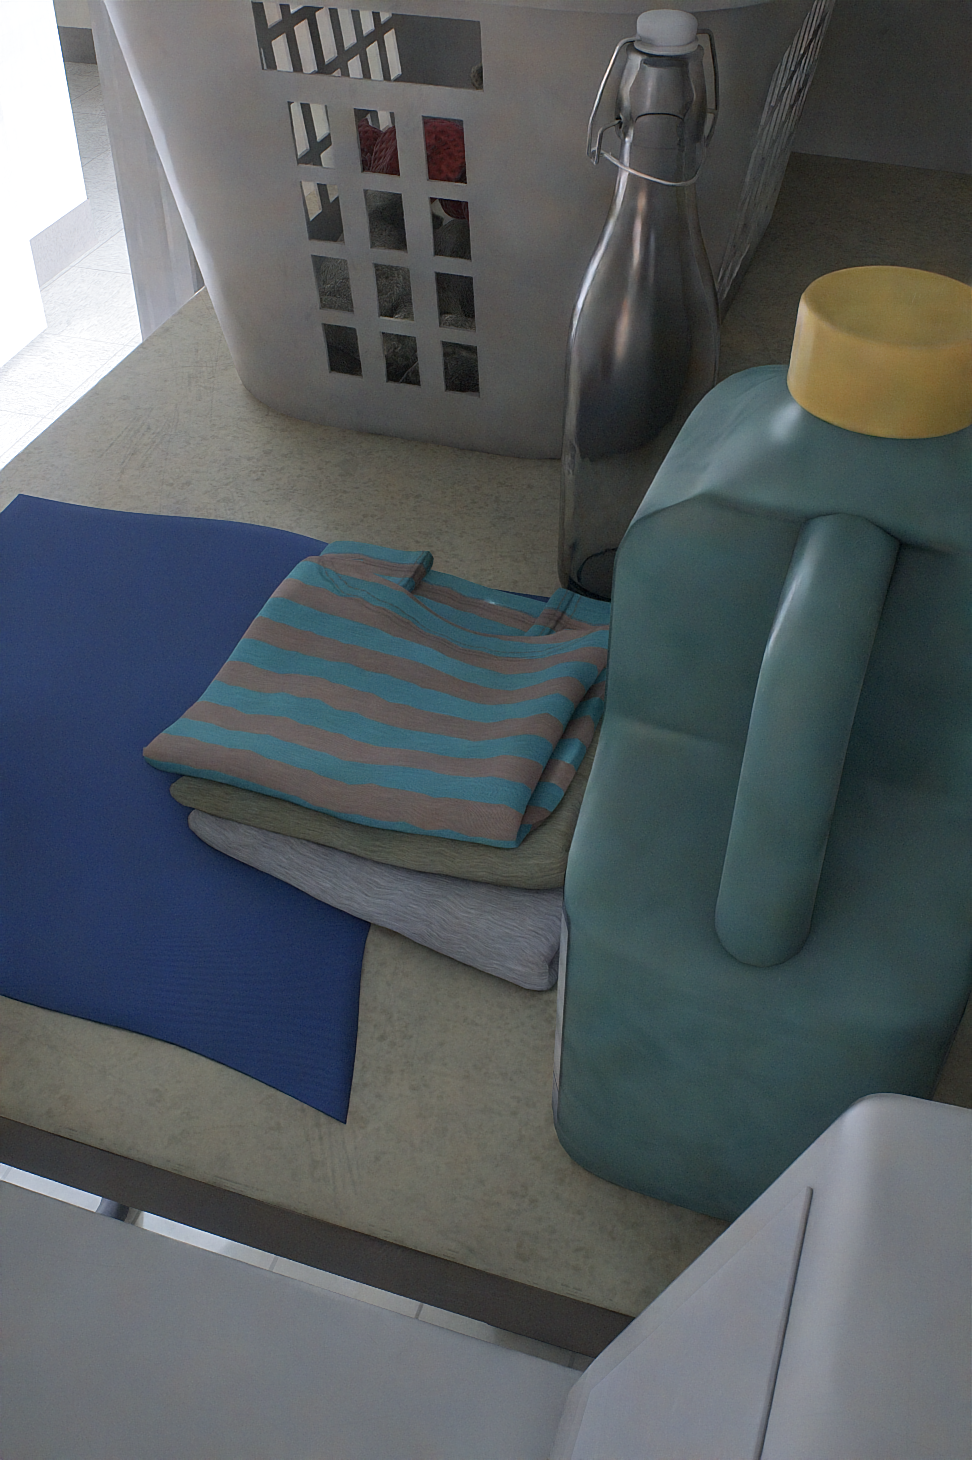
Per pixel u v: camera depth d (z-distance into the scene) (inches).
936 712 14.46
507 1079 19.35
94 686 25.50
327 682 23.83
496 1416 15.18
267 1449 14.91
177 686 25.49
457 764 22.01
